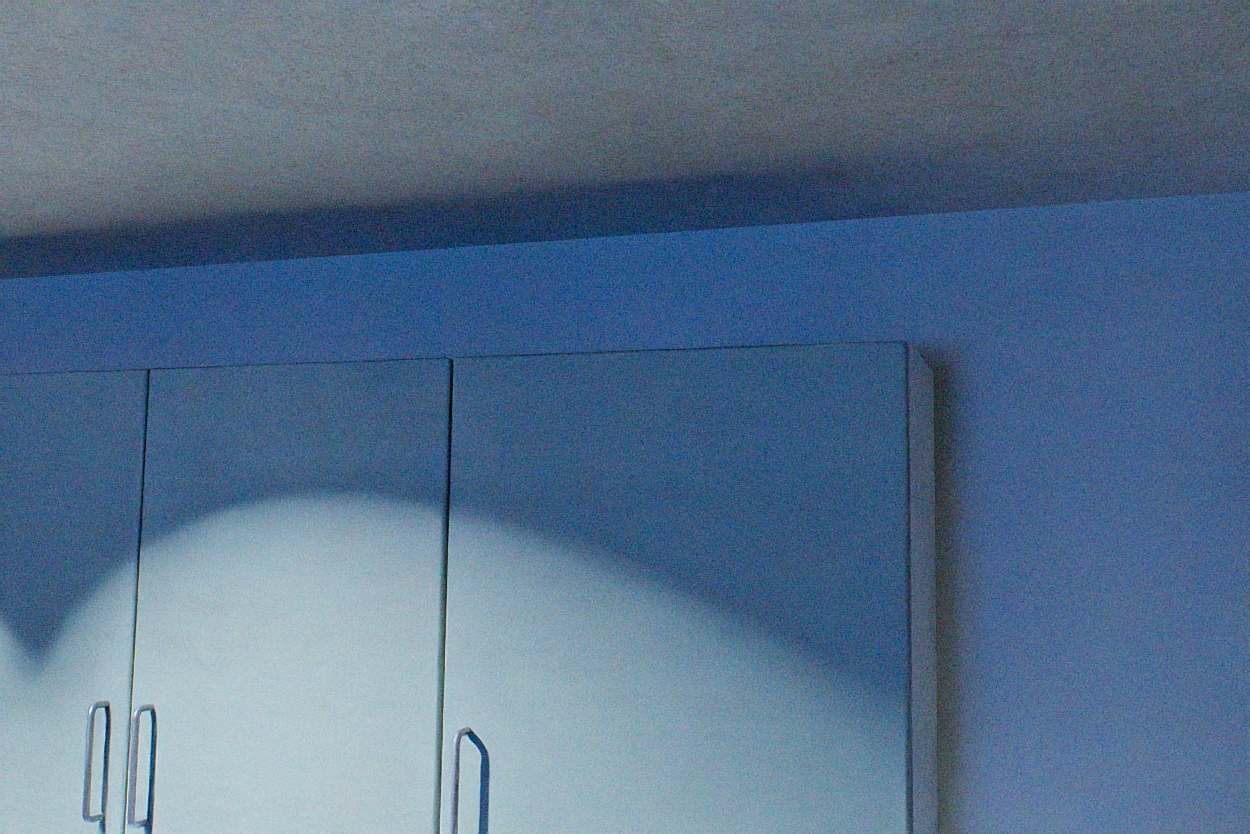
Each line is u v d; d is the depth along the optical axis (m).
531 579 1.551
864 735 1.395
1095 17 1.077
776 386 1.468
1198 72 1.200
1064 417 1.657
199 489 1.734
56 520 1.815
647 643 1.491
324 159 1.527
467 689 1.566
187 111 1.357
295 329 2.085
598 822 1.490
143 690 1.733
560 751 1.515
